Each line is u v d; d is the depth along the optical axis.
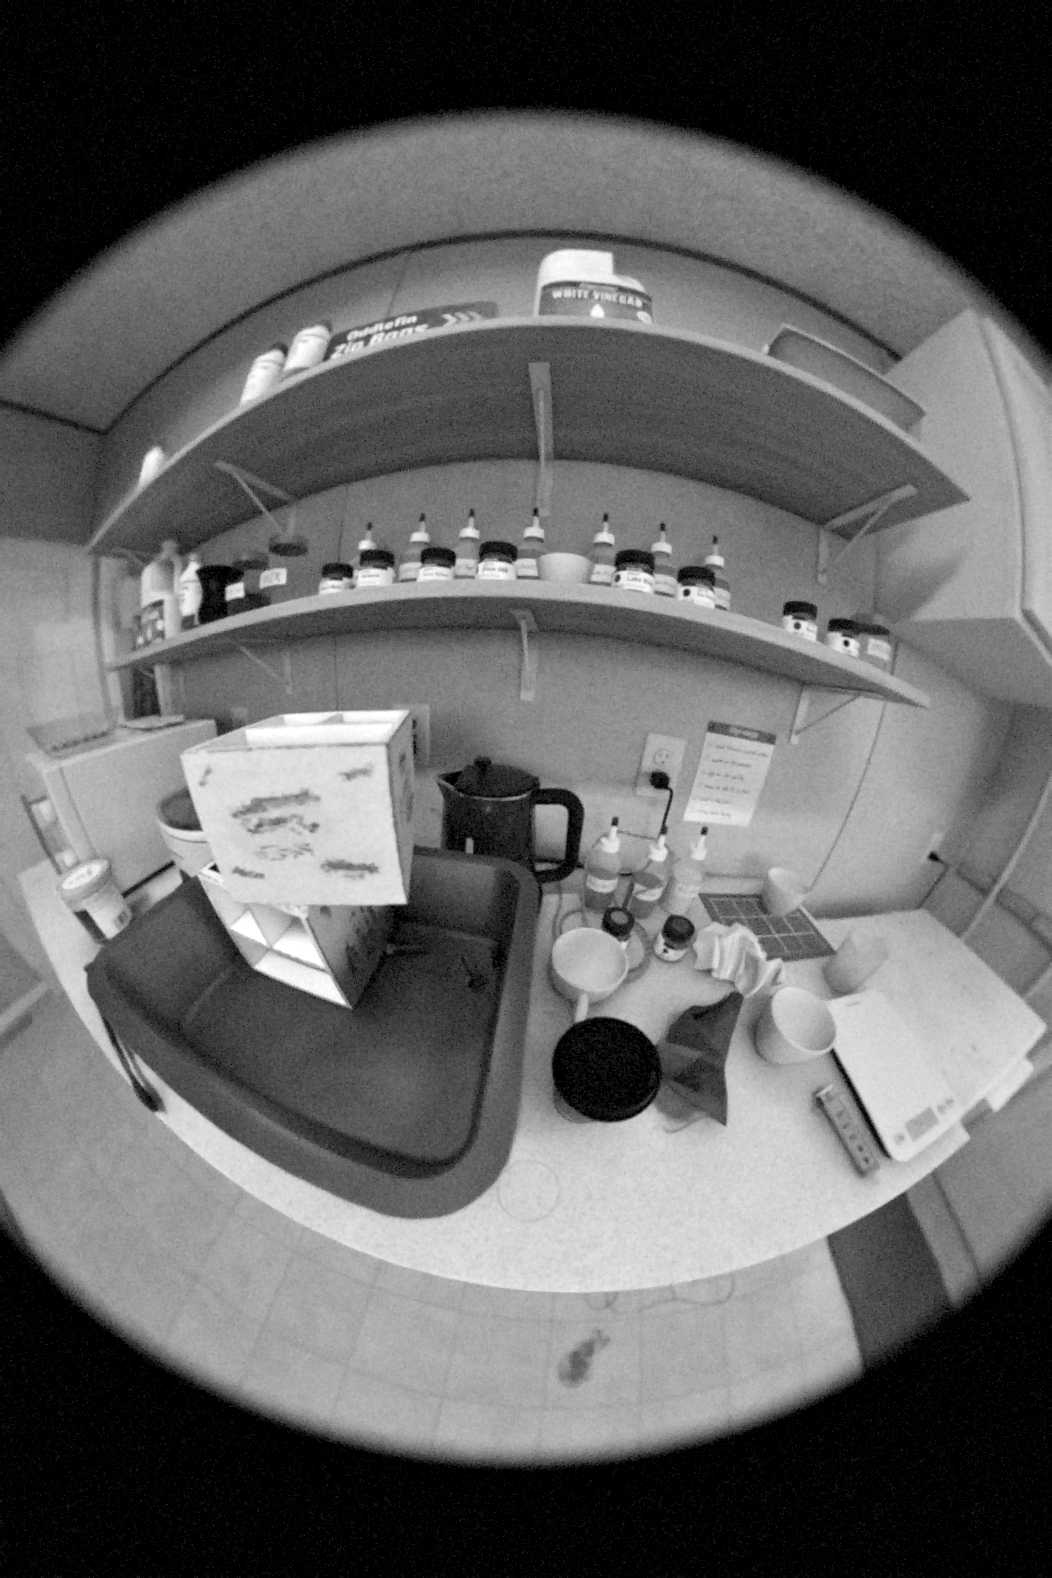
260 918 0.169
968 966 0.212
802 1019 0.214
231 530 0.394
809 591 0.344
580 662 0.459
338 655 0.496
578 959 0.345
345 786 0.138
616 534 0.372
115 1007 0.064
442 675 0.493
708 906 0.464
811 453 0.161
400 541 0.407
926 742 0.376
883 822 0.468
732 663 0.421
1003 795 0.294
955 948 0.267
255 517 0.384
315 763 0.130
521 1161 0.143
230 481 0.247
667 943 0.354
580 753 0.516
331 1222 0.070
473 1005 0.226
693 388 0.144
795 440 0.155
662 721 0.477
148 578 0.298
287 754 0.124
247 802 0.125
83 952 0.152
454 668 0.486
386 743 0.137
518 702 0.496
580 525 0.374
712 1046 0.219
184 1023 0.126
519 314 0.182
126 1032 0.058
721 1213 0.079
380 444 0.273
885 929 0.391
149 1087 0.091
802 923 0.400
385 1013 0.204
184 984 0.142
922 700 0.206
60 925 0.154
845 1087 0.140
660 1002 0.300
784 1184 0.082
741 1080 0.191
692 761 0.494
